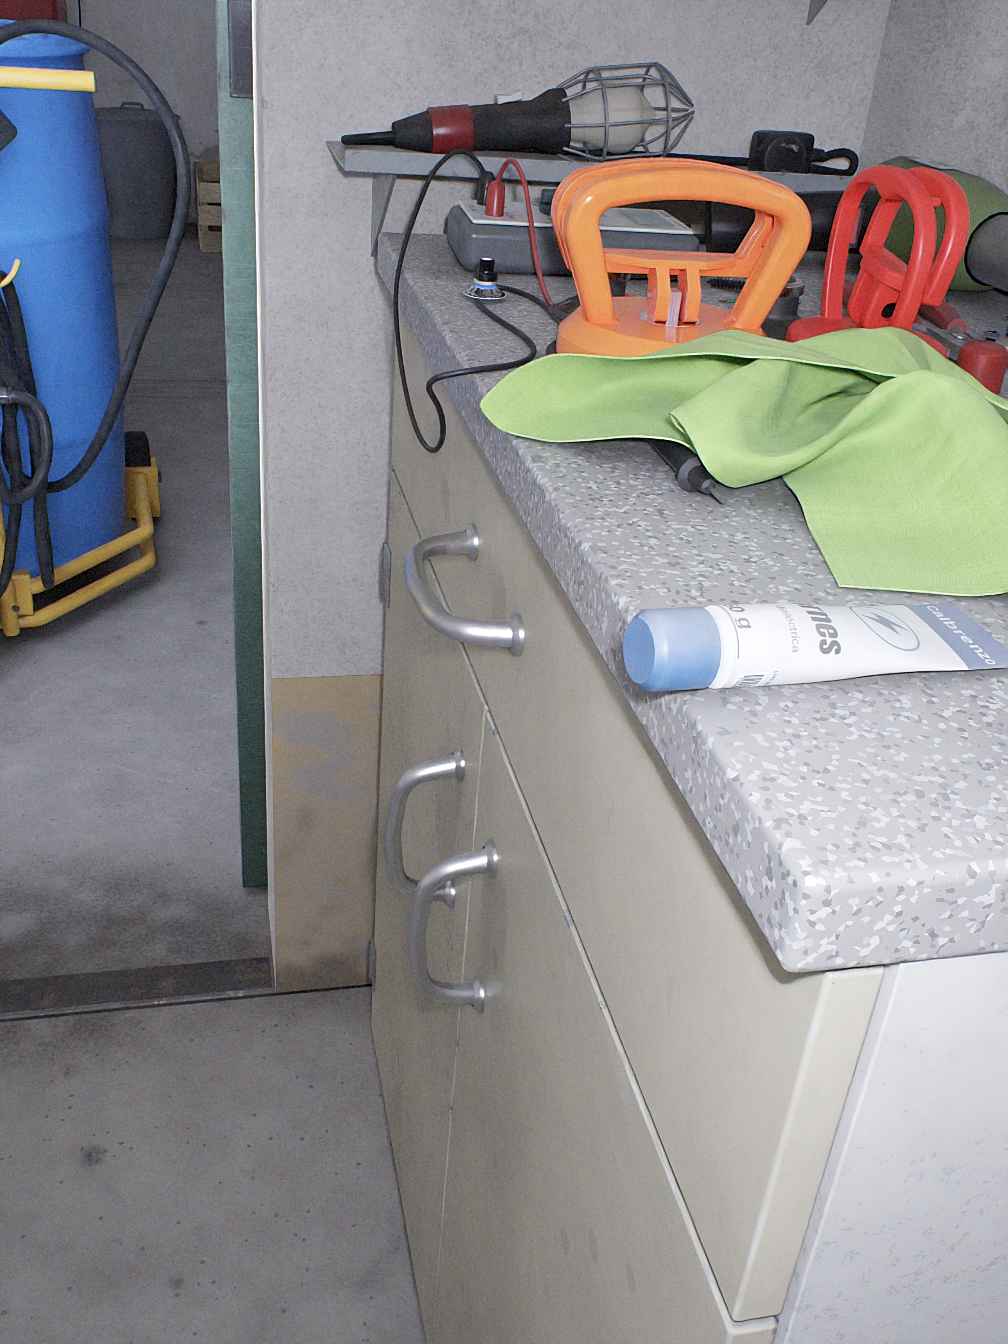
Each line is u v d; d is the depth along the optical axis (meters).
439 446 0.696
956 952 0.312
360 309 1.090
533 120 0.967
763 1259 0.368
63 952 1.488
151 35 4.896
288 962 1.439
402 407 0.931
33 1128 1.269
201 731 1.923
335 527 1.187
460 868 0.680
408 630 0.947
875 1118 0.344
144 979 1.458
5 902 1.555
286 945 1.426
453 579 0.766
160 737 1.900
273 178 1.023
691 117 1.002
